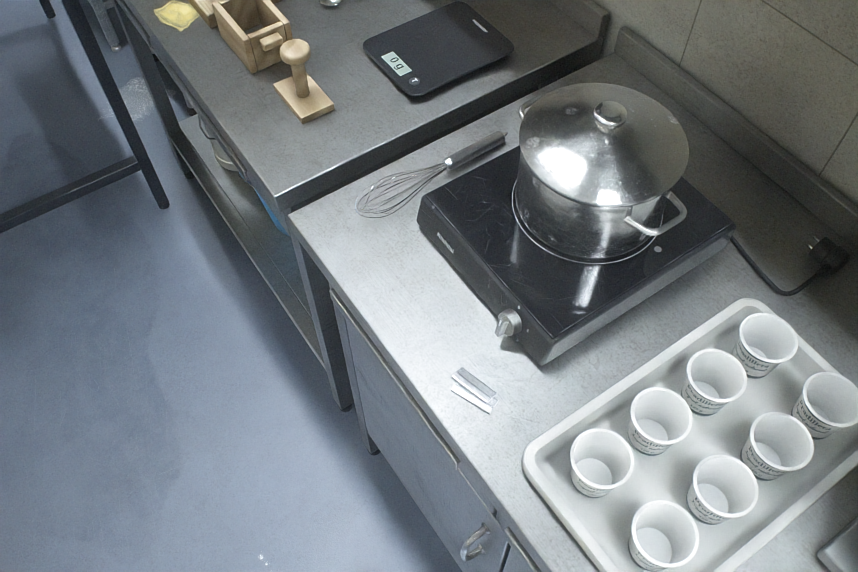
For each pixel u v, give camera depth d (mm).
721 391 923
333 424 1882
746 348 893
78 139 2441
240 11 1302
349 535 1729
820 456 887
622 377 951
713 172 1142
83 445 1854
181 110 2511
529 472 852
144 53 1932
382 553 1706
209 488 1792
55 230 2231
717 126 1174
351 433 1869
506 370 957
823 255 1021
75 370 1970
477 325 995
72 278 2134
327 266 1049
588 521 847
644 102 946
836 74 983
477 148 1141
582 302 937
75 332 2035
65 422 1888
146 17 1361
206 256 2174
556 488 867
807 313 1001
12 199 2300
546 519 852
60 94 2561
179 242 2203
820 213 1083
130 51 2683
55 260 2170
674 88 1214
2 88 2582
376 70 1275
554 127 915
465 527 1261
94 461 1831
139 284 2121
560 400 934
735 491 838
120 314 2066
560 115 925
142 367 1974
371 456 1835
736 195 1116
